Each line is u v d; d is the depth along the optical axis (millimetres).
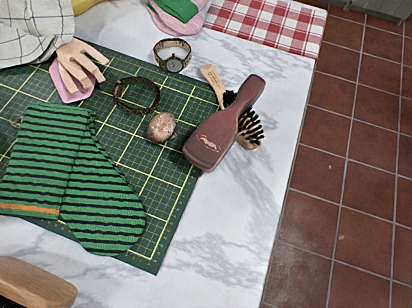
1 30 461
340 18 1810
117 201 362
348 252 1202
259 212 377
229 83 463
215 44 496
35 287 284
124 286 329
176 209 368
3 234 343
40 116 397
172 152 401
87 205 357
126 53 474
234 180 393
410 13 1711
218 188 387
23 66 445
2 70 439
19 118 405
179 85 451
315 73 1605
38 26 439
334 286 1142
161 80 453
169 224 360
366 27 1792
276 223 372
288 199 1282
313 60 496
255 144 408
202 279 338
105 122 414
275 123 437
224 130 363
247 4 543
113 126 412
